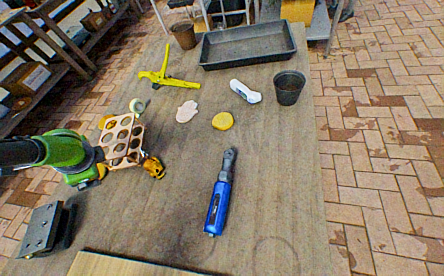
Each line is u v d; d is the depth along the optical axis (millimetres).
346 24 2048
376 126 1337
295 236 401
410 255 938
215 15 2306
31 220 474
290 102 575
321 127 1415
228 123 586
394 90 1471
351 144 1299
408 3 2032
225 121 591
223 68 752
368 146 1269
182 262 414
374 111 1405
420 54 1618
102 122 702
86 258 448
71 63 2185
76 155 315
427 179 1101
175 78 788
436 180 1090
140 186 539
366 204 1088
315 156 489
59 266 461
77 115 2079
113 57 2661
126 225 484
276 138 540
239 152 538
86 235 490
